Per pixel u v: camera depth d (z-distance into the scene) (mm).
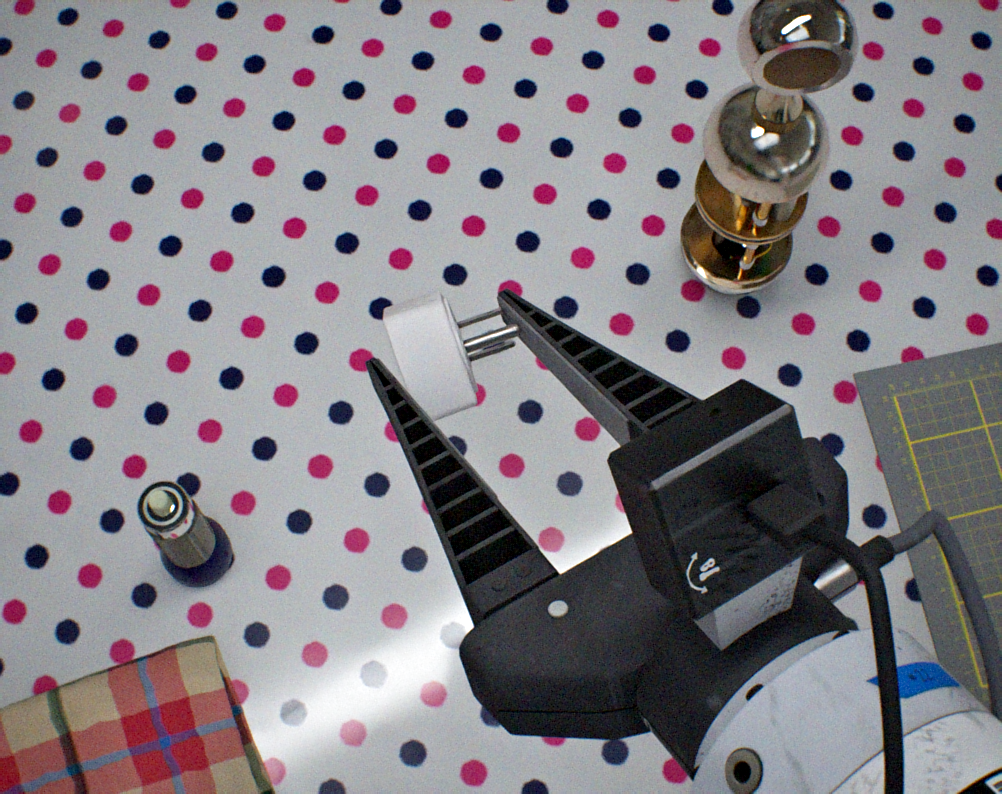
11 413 887
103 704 808
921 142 954
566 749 818
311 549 858
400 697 828
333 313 910
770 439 355
